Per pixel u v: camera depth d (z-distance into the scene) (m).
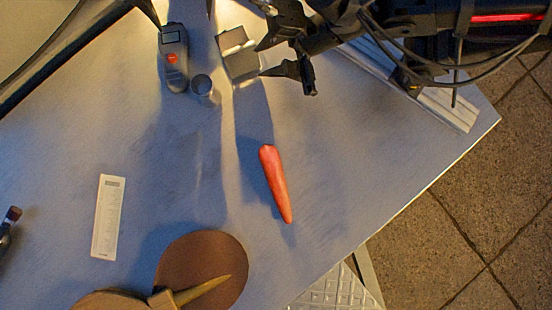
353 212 0.702
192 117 0.719
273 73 0.556
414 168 0.713
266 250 0.692
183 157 0.710
